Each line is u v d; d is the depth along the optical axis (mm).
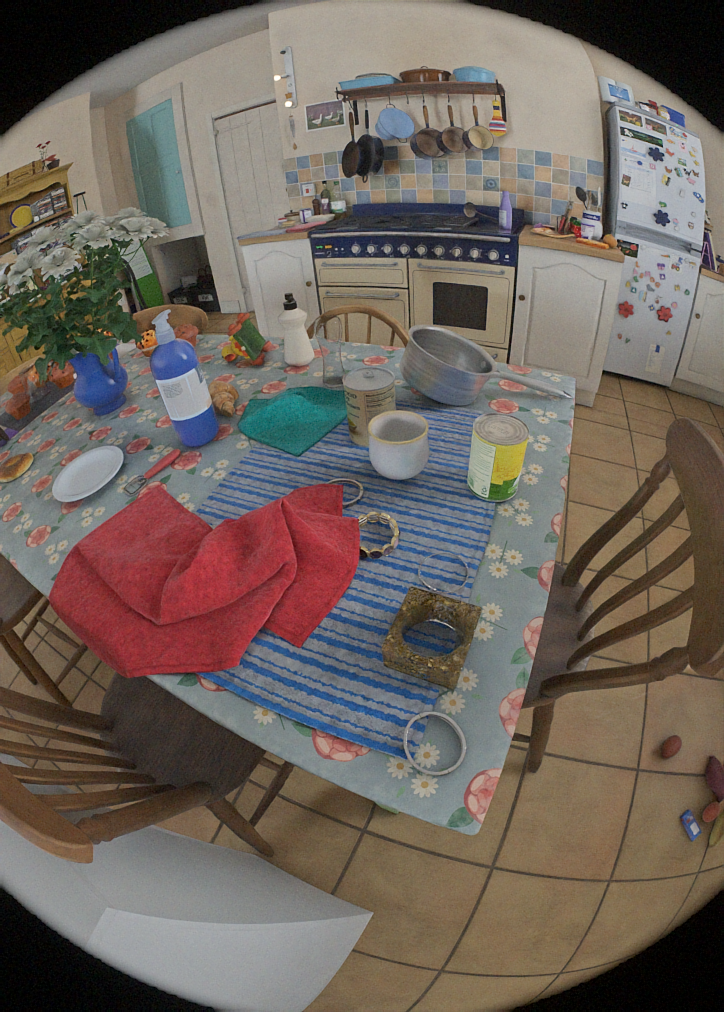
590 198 1654
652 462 1752
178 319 1317
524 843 785
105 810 480
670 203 1413
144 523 607
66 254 514
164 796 456
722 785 679
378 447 574
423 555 523
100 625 472
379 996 473
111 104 2157
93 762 511
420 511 578
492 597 475
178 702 711
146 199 3081
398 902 710
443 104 1591
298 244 2040
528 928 596
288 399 762
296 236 1987
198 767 618
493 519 562
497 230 1722
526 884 698
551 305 1786
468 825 300
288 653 440
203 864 509
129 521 613
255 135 2405
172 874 380
